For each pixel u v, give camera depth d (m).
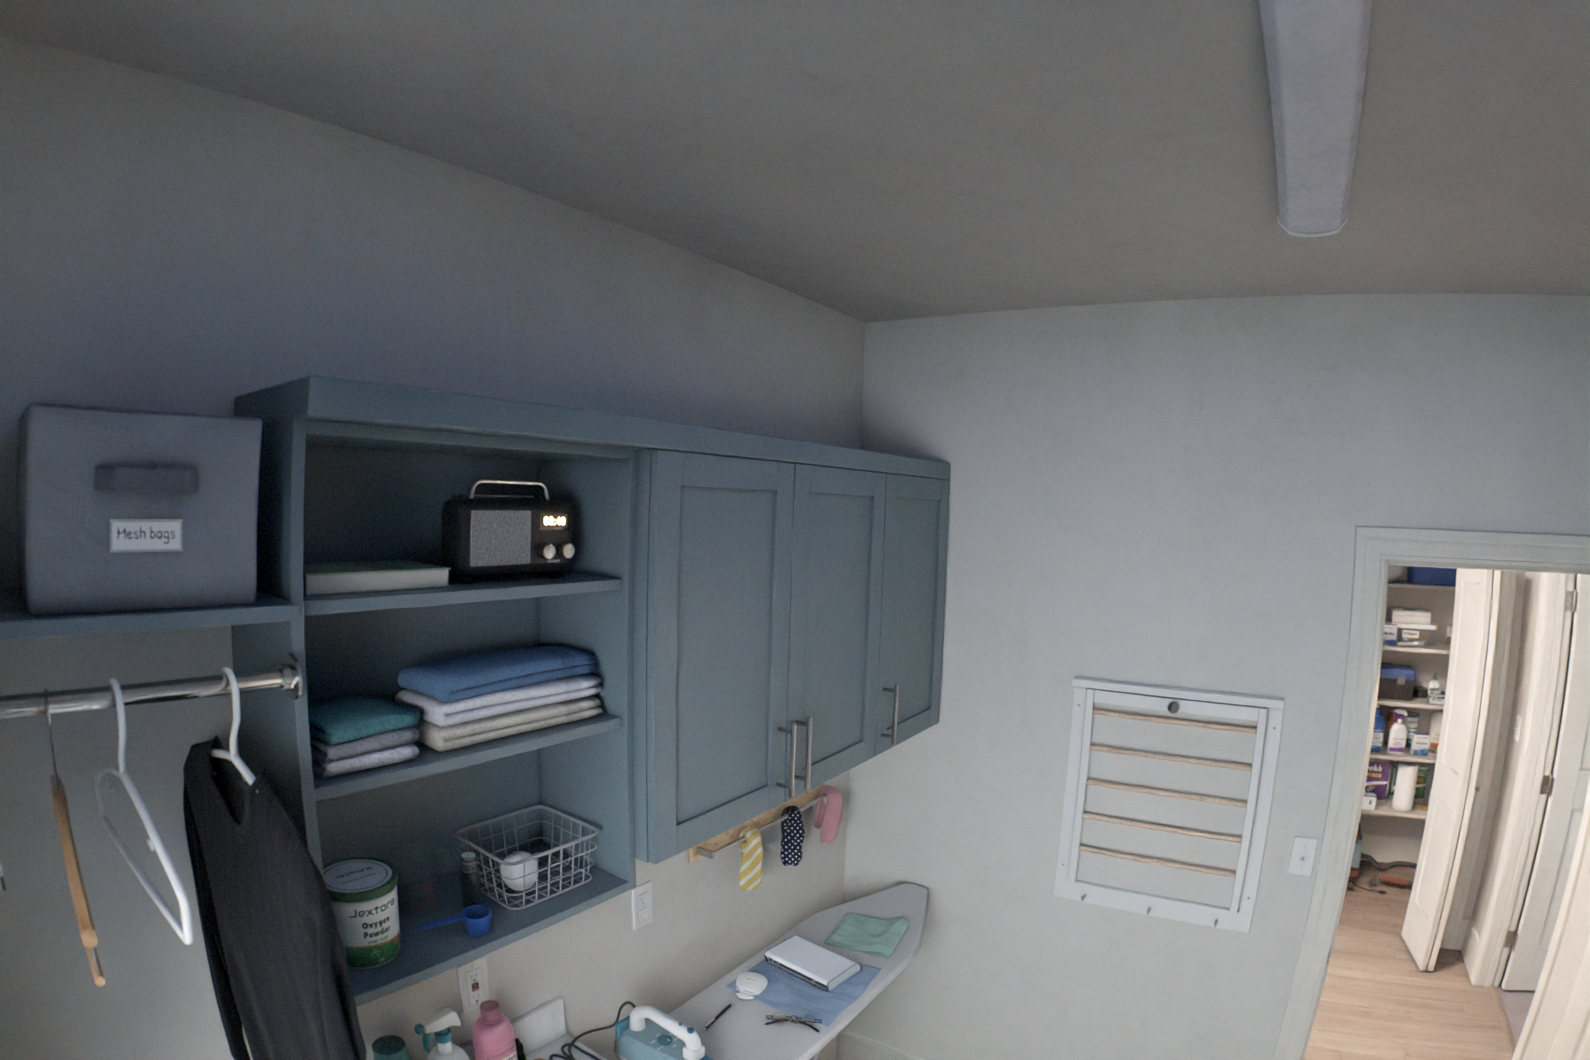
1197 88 0.961
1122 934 2.112
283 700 0.893
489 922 1.143
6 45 0.638
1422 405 1.700
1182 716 2.049
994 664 2.361
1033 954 2.262
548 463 1.496
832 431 2.463
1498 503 1.591
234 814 0.808
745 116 1.164
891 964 1.964
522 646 1.486
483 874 1.346
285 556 0.875
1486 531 1.599
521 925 1.182
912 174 1.373
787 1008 1.747
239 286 1.005
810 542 1.789
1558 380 1.492
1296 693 1.879
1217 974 1.947
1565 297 1.468
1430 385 1.687
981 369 2.386
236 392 1.018
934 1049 2.438
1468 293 1.617
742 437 1.553
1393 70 0.806
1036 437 2.292
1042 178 1.345
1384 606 1.786
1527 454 1.546
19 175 0.698
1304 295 1.864
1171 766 2.060
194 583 0.749
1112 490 2.168
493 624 1.428
